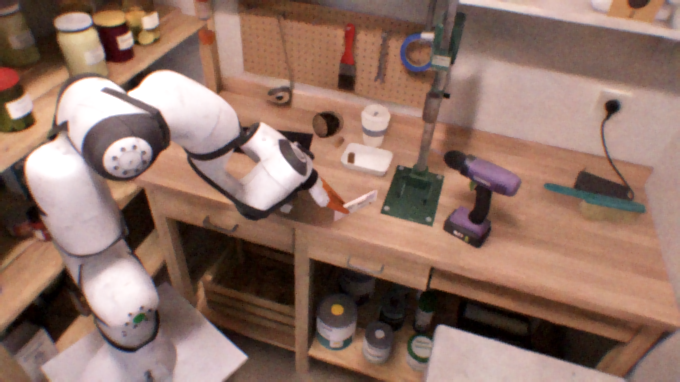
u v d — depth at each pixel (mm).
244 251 2040
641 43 1283
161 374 1093
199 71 1796
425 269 1281
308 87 1693
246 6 1552
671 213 1308
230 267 1995
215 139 827
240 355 1166
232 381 1858
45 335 1312
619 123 1436
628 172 1503
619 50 1311
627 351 1264
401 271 1315
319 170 1474
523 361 1061
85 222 761
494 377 1028
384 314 1823
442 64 1099
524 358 1066
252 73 1728
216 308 1875
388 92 1590
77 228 761
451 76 1505
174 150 1507
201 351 1168
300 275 1496
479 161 1153
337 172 1472
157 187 1397
